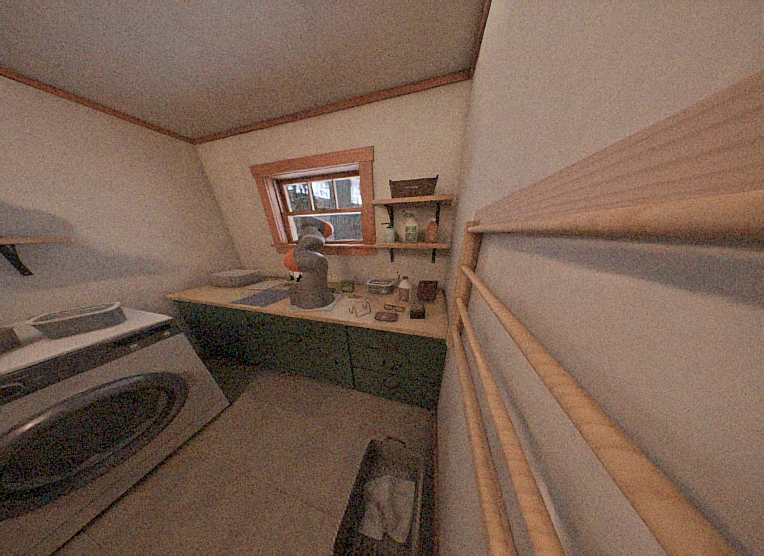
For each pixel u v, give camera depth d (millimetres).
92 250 1017
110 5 570
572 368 130
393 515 663
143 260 1200
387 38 681
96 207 1017
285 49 715
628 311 98
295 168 1225
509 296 243
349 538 640
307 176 1342
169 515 704
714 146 60
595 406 81
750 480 58
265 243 1617
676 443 75
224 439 963
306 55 741
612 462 63
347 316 923
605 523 99
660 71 93
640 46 104
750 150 53
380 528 640
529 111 235
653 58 97
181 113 1078
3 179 794
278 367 1302
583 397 84
